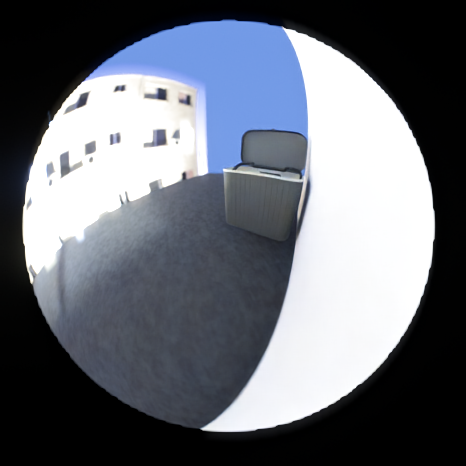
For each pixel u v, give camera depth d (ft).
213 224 2.399
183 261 1.607
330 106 0.310
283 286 1.262
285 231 1.432
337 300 0.202
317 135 0.785
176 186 5.058
